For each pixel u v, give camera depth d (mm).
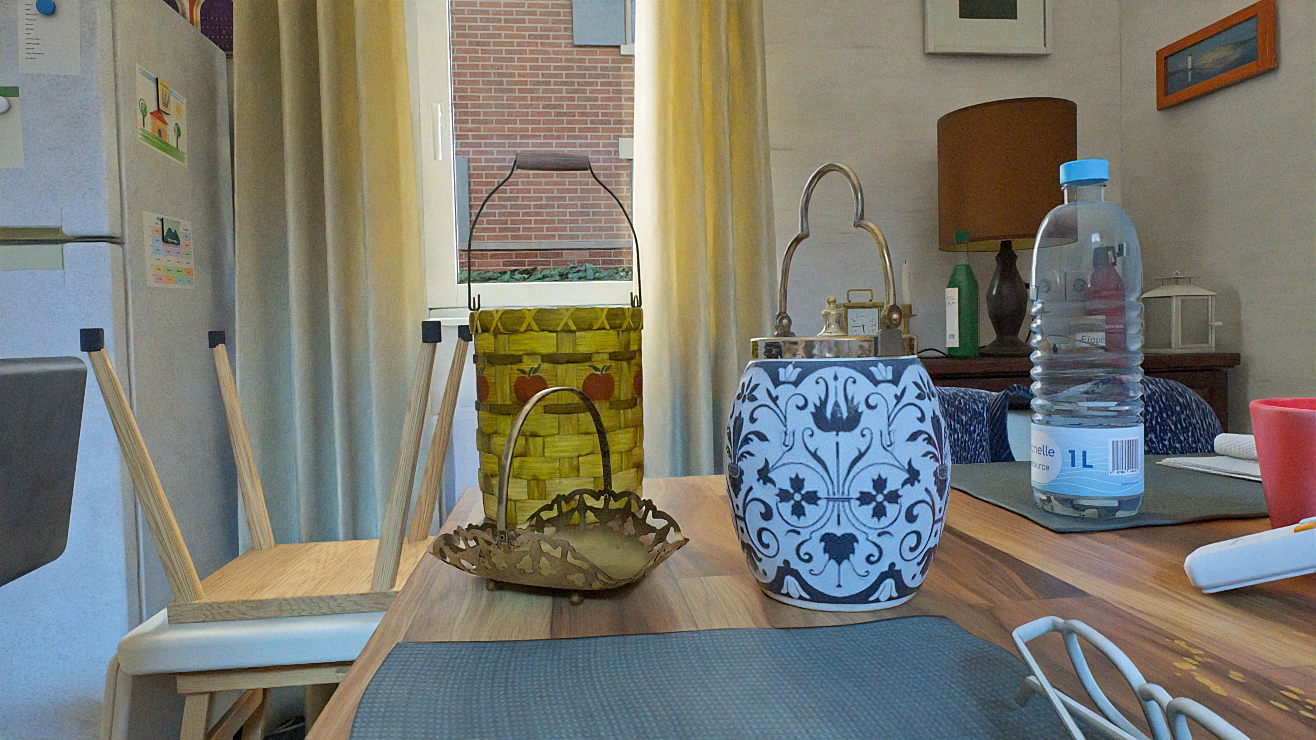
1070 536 584
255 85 1813
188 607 1149
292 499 1931
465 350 1527
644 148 1934
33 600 1391
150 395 1516
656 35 1860
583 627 426
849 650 379
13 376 653
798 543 428
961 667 357
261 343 1837
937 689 338
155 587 1514
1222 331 1927
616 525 654
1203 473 803
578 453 650
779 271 2156
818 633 399
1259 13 1760
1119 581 479
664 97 1859
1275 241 1777
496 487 667
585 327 647
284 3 1753
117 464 1403
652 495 773
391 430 1859
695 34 1858
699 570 523
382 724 316
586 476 654
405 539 1487
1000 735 298
